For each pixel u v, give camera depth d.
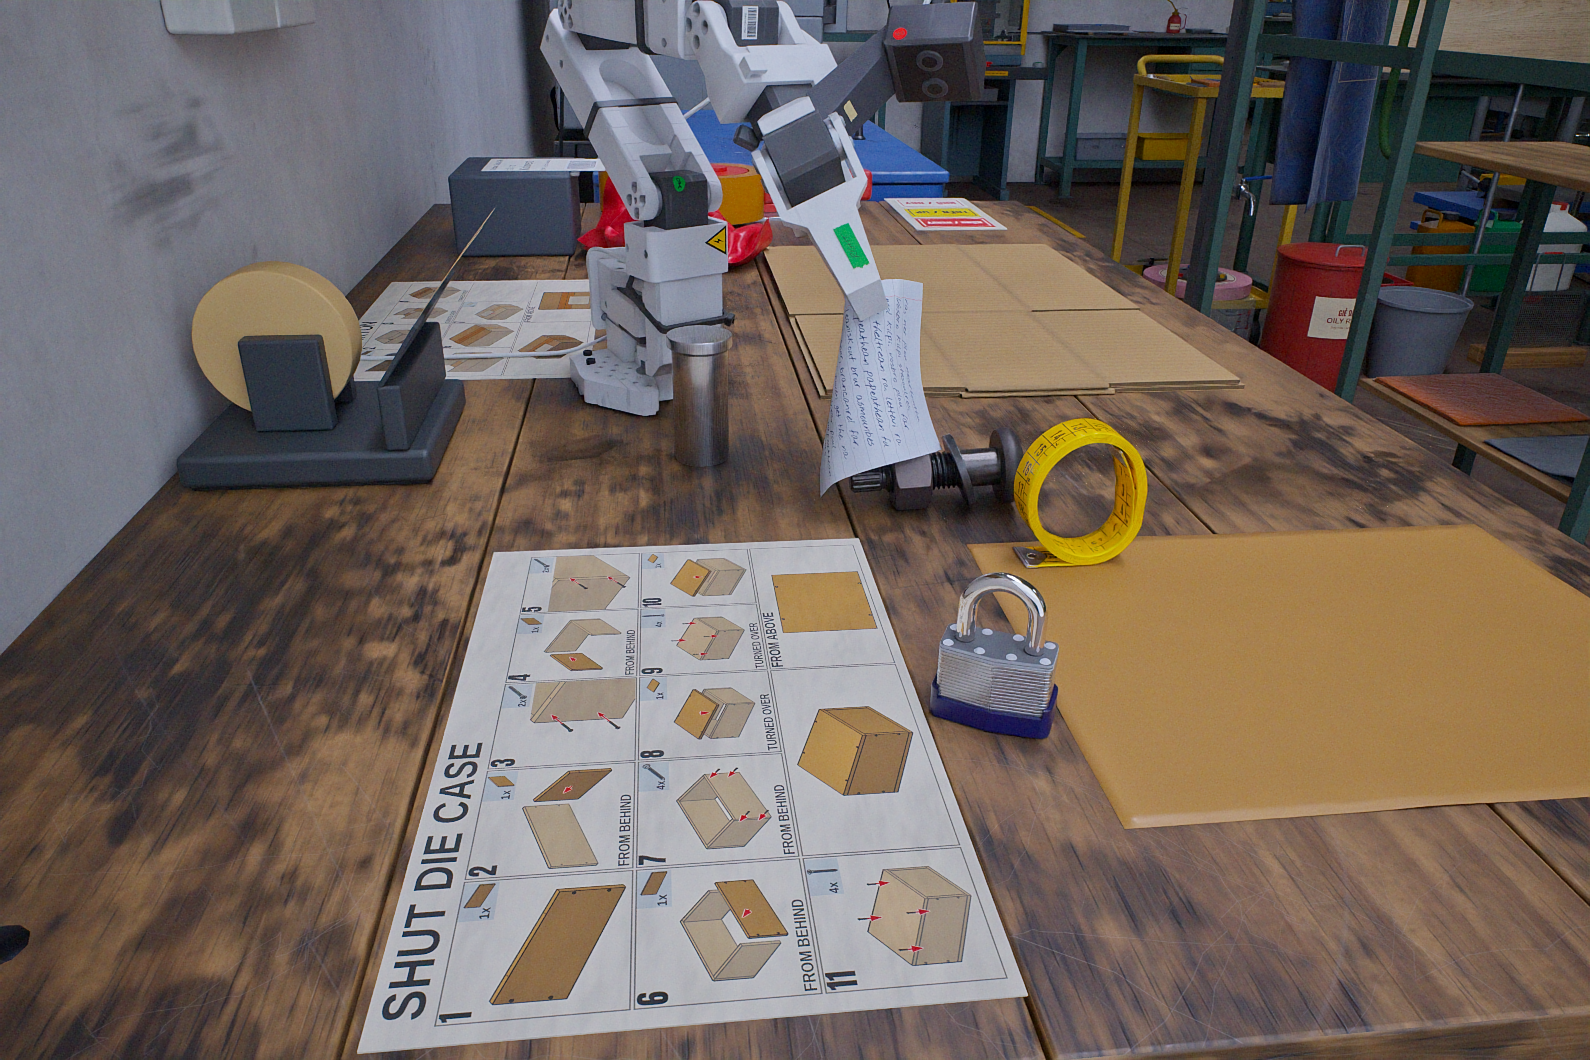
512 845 0.343
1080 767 0.382
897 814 0.358
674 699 0.414
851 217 0.513
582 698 0.414
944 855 0.342
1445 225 3.759
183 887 0.326
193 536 0.529
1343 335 3.272
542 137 2.587
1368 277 2.322
